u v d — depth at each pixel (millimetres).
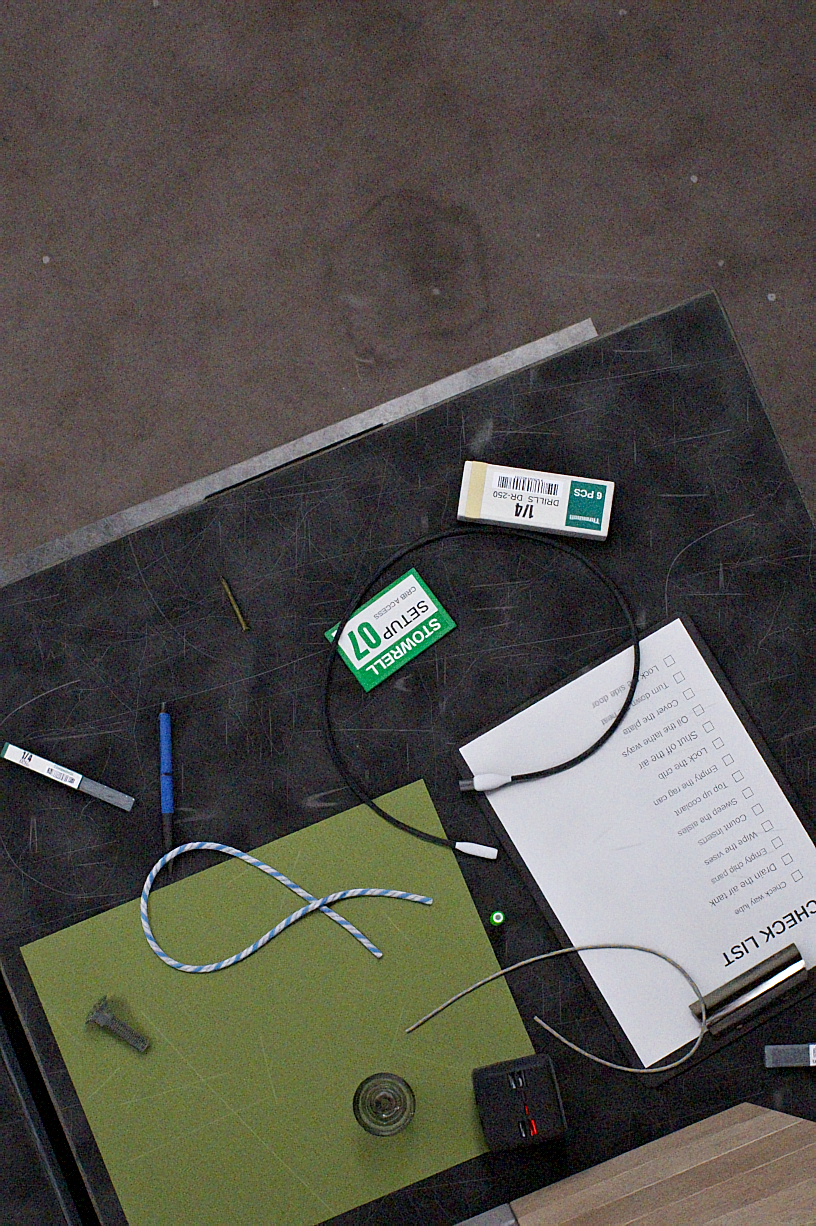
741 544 2689
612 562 2688
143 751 2674
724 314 2713
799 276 3734
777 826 2660
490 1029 2647
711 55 3763
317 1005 2650
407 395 2760
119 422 3721
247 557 2691
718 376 2705
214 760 2673
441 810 2667
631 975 2647
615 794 2663
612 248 3739
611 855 2658
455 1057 2644
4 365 3729
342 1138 2638
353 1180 2634
